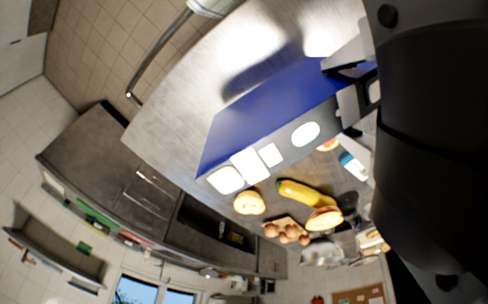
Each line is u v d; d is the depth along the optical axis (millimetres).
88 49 942
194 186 431
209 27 875
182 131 311
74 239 929
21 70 698
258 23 177
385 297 1085
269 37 188
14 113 716
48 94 1104
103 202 920
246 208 408
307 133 88
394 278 2893
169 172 405
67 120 1277
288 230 491
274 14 167
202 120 290
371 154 59
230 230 2310
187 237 1404
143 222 1113
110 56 1002
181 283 1555
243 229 2235
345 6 139
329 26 163
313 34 175
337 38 171
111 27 842
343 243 719
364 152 67
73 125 906
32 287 389
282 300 2035
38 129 948
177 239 1310
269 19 172
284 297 2060
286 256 2653
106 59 1018
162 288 1423
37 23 538
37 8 439
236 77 233
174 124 302
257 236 2277
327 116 83
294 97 103
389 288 1135
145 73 1108
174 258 1562
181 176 409
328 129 87
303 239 545
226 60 217
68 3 627
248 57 211
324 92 83
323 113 82
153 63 1053
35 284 425
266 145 91
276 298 2122
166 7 781
